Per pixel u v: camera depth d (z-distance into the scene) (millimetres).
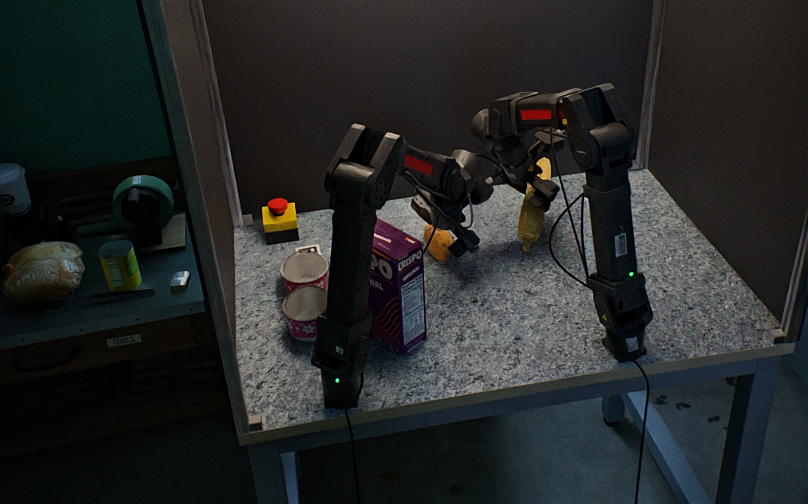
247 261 1744
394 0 1671
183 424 2434
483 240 1762
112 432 2275
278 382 1452
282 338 1544
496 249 1734
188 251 2187
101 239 2254
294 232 1782
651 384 1487
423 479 2231
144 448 2372
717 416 2363
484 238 1768
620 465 2242
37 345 2019
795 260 1406
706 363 1469
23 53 2245
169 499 2228
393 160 1284
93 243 2241
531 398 1454
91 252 2208
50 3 2196
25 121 2338
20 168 2263
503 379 1431
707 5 1604
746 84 1510
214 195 1513
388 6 1675
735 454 1636
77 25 2236
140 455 2353
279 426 1371
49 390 2399
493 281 1648
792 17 1358
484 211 1852
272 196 1849
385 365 1472
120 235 2237
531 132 1883
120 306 2018
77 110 2351
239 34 1651
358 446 2331
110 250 2035
